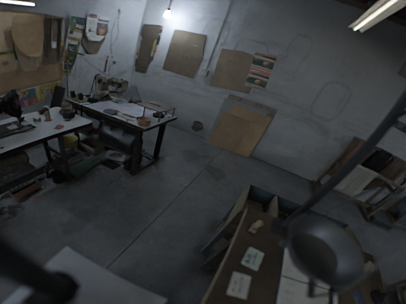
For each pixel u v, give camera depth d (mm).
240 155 3128
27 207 1335
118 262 1191
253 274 580
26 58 1542
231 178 2478
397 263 1580
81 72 2360
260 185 2488
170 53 2760
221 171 2570
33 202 1399
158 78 3111
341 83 2031
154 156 2384
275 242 731
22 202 1357
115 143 1906
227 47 2391
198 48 2551
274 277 578
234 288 520
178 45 2631
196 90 2967
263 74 2403
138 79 3279
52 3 1354
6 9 1037
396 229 2221
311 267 412
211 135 3183
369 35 1538
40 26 1428
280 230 793
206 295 496
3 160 956
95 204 1598
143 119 1693
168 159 2527
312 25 1779
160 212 1717
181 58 2739
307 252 457
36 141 1096
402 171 2024
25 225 1193
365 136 2222
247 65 2429
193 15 2273
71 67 2125
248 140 2985
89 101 1876
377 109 1969
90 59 2343
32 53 1554
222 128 3057
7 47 1306
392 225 2133
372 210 2268
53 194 1546
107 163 2117
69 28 1723
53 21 1500
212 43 2435
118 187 1862
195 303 1041
